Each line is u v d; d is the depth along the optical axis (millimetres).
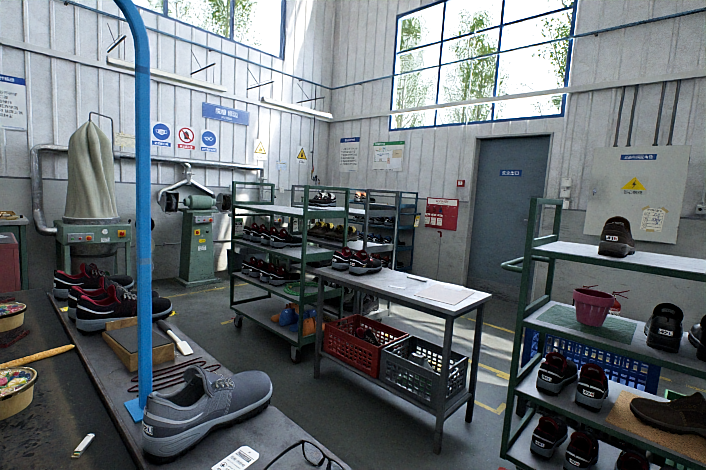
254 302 3252
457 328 3442
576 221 3740
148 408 659
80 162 3320
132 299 1273
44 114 3536
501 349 3021
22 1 3312
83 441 697
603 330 1371
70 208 3401
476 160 4524
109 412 808
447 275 4814
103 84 3857
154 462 669
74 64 3656
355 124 5880
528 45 3932
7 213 3184
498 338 3254
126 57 3979
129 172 4143
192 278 4309
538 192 4079
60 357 1028
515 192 4255
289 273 2836
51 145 3519
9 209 3422
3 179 3366
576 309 1457
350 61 5895
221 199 4515
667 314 1302
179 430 675
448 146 4740
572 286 3792
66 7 3553
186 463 672
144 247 773
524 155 4166
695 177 3108
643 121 3337
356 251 2906
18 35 3328
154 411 656
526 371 1596
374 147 5594
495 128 4301
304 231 2370
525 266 1427
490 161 4446
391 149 5367
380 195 5555
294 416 1983
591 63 3600
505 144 4310
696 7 3051
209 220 4289
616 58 3454
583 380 1359
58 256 3602
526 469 1456
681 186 3023
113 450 692
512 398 1485
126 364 993
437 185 4880
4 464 640
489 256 4508
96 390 899
